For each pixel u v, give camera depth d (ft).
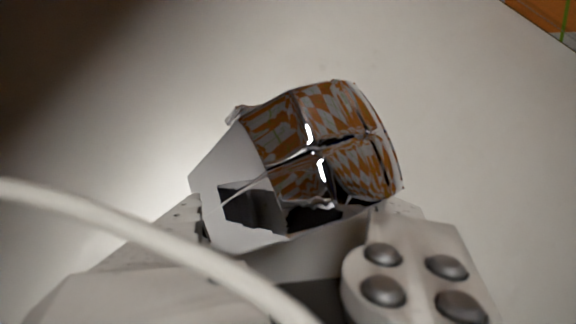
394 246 0.192
